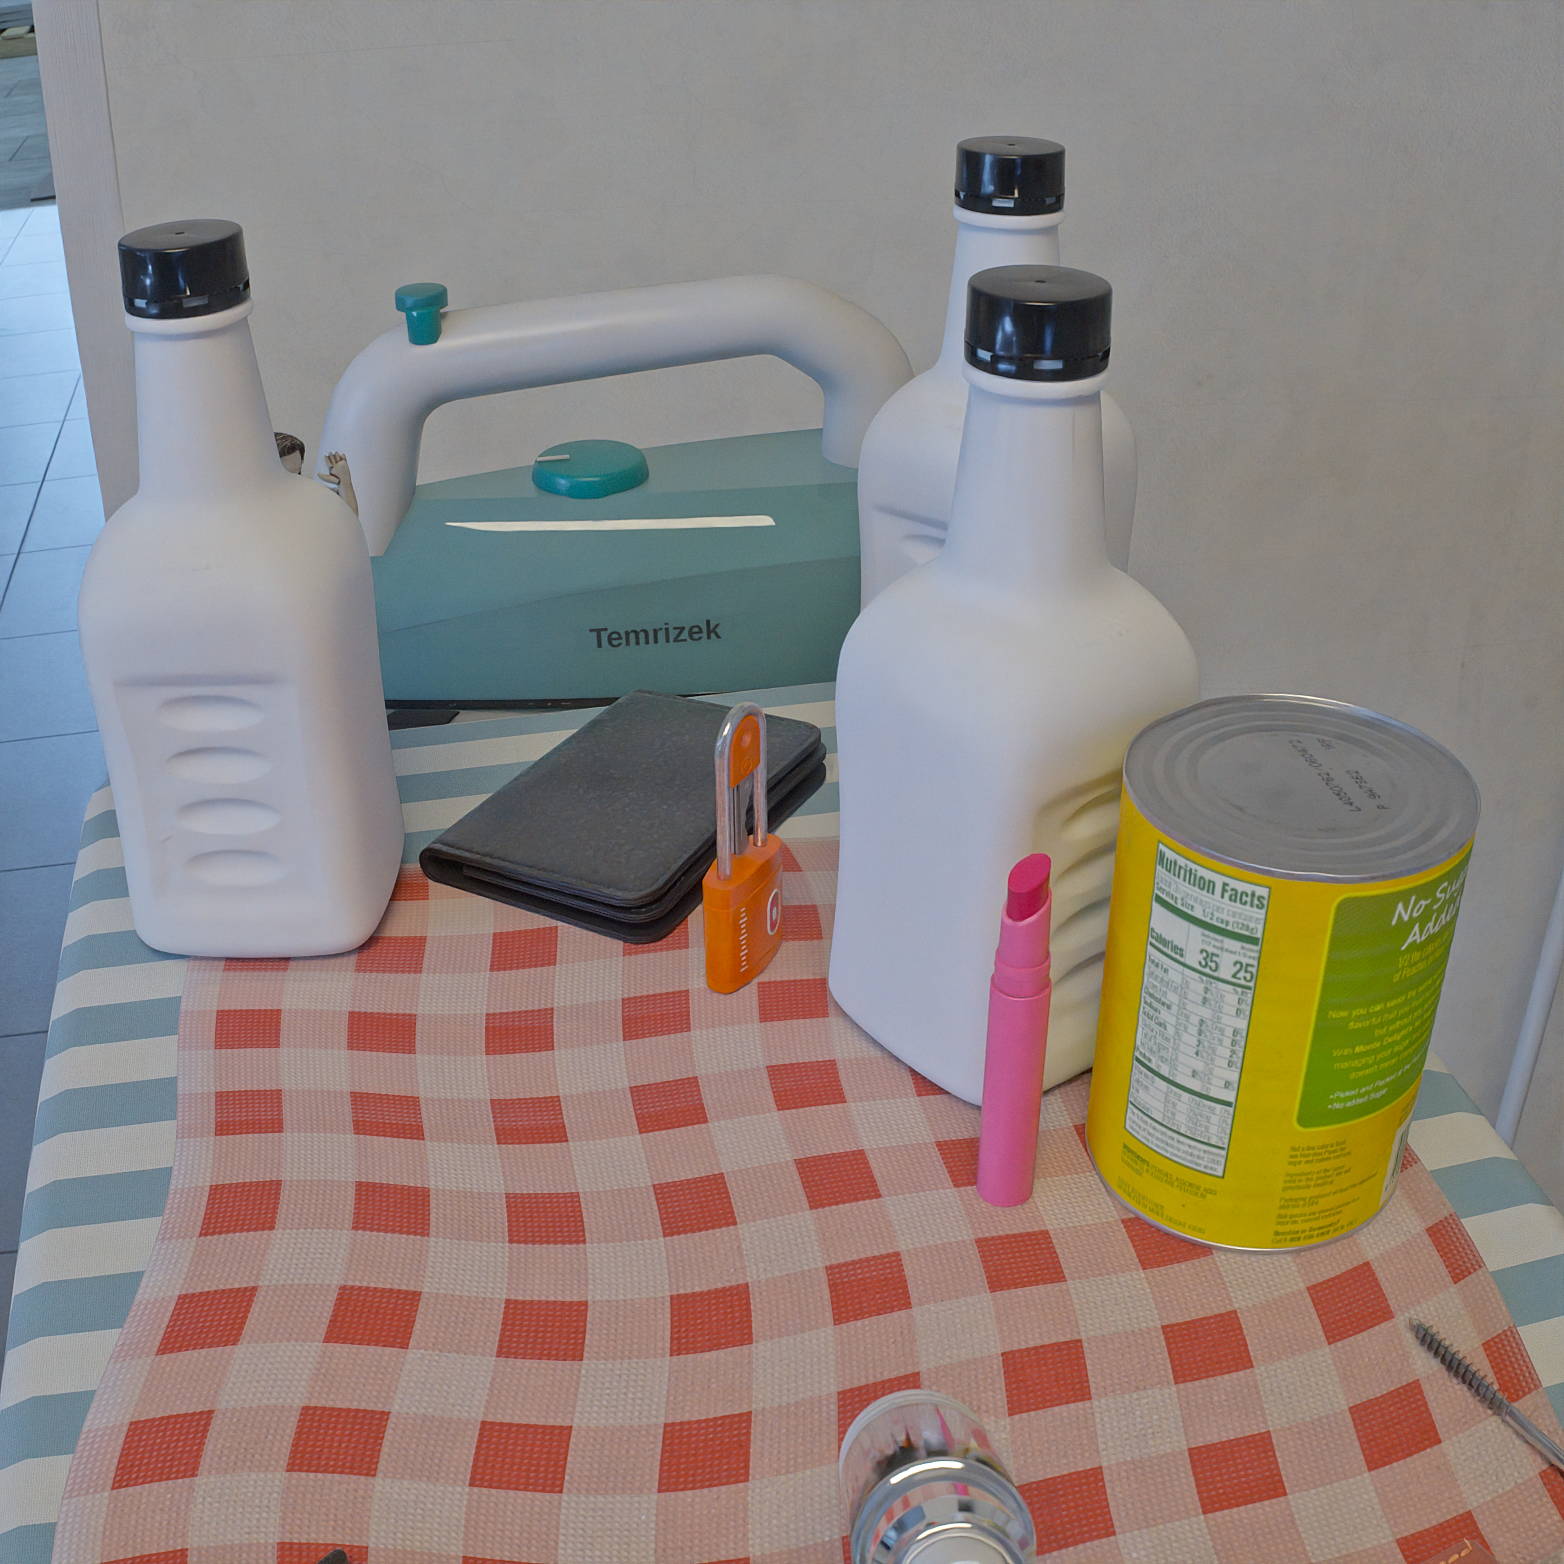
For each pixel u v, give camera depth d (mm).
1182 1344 392
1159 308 978
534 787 563
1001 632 411
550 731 625
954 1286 408
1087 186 936
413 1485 359
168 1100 461
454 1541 347
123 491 898
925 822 429
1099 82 910
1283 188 960
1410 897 370
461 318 637
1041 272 403
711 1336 396
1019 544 408
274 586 456
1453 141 967
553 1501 357
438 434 923
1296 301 994
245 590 454
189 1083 465
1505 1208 427
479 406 921
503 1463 365
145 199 833
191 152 827
